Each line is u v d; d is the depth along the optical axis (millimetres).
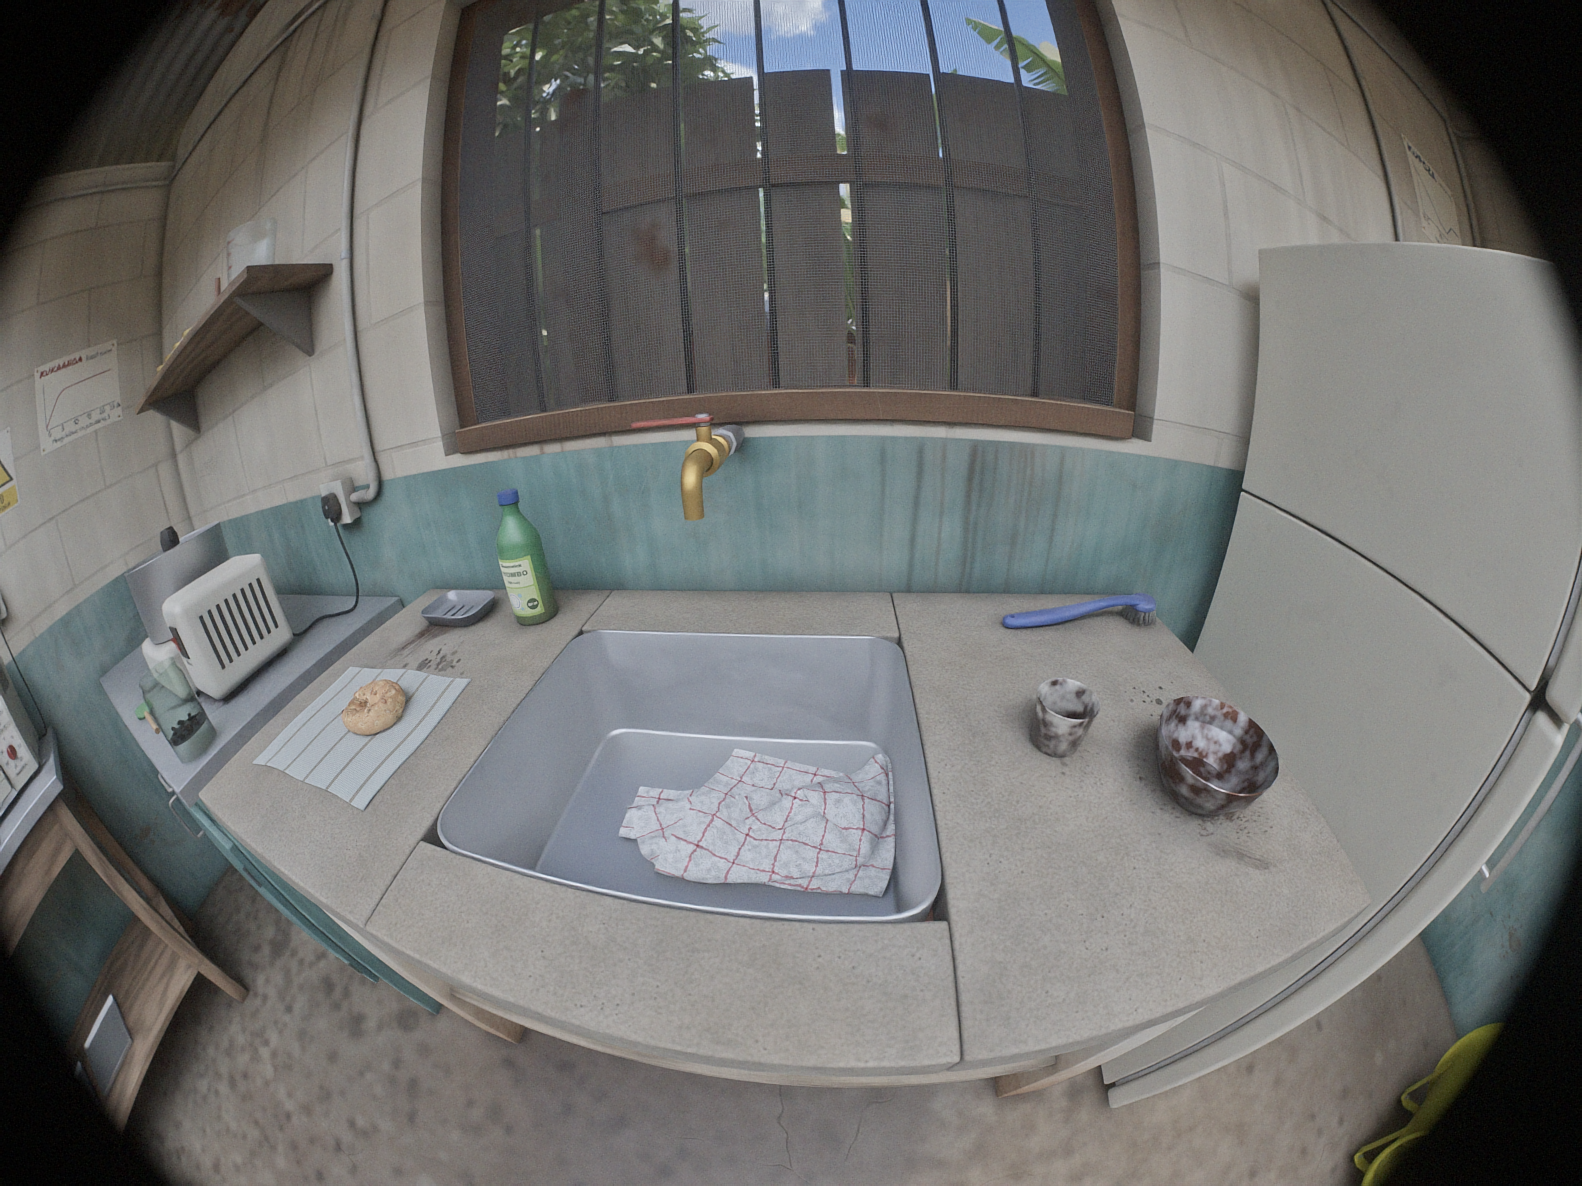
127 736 508
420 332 568
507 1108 521
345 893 240
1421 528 173
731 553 687
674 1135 535
